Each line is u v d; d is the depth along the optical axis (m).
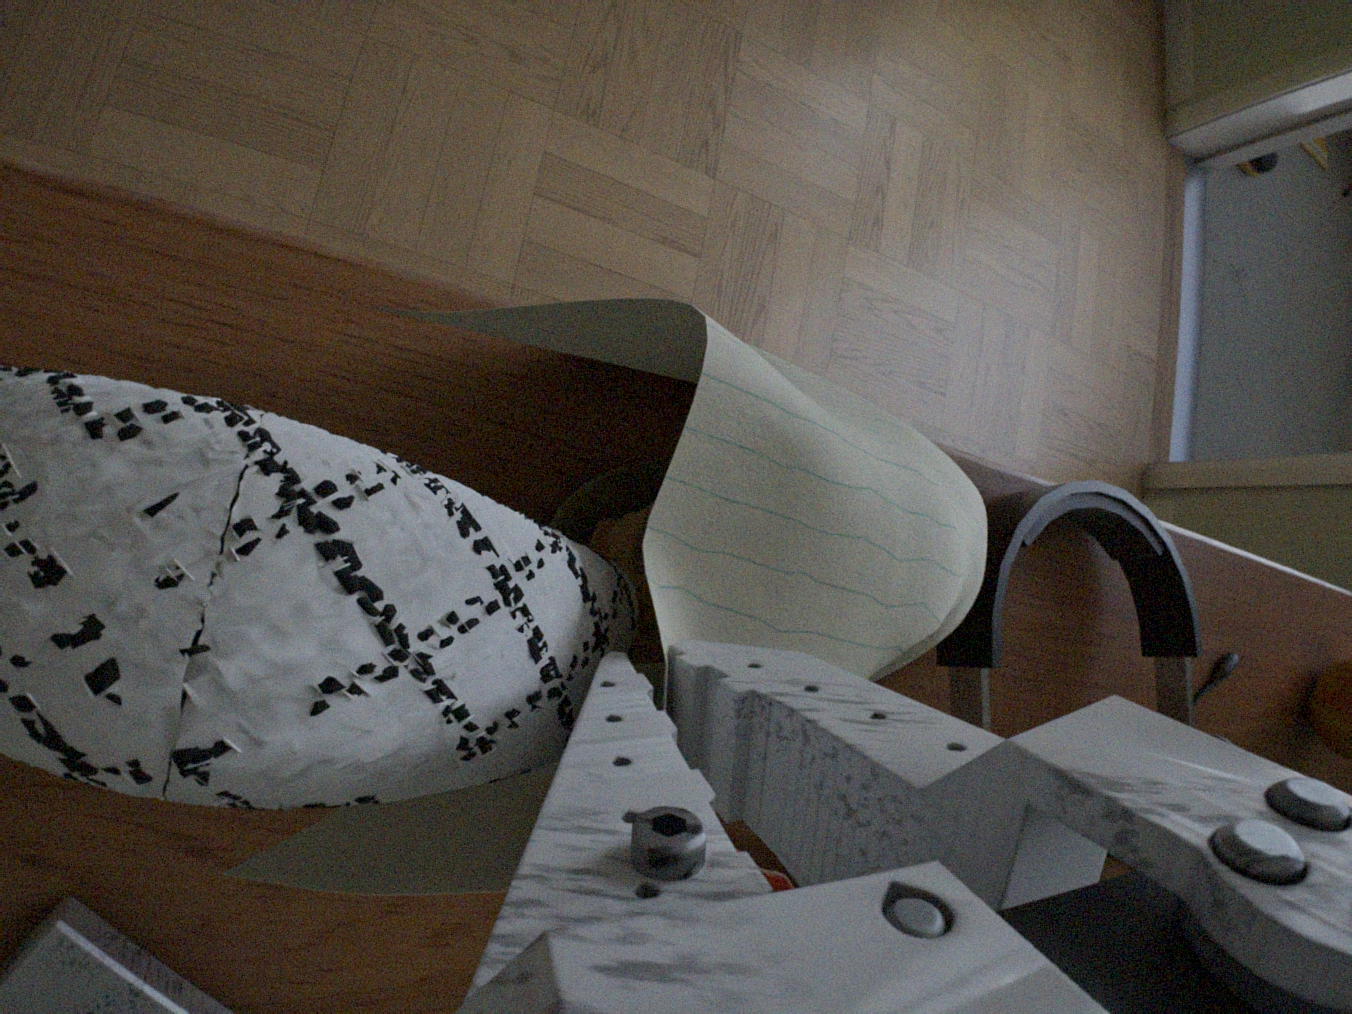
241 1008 0.204
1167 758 0.056
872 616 0.127
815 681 0.095
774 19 1.233
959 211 1.410
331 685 0.079
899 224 1.342
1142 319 1.669
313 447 0.080
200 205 0.865
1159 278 1.707
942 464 0.224
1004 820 0.059
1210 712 0.423
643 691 0.092
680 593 0.113
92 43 0.804
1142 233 1.682
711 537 0.113
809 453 0.117
